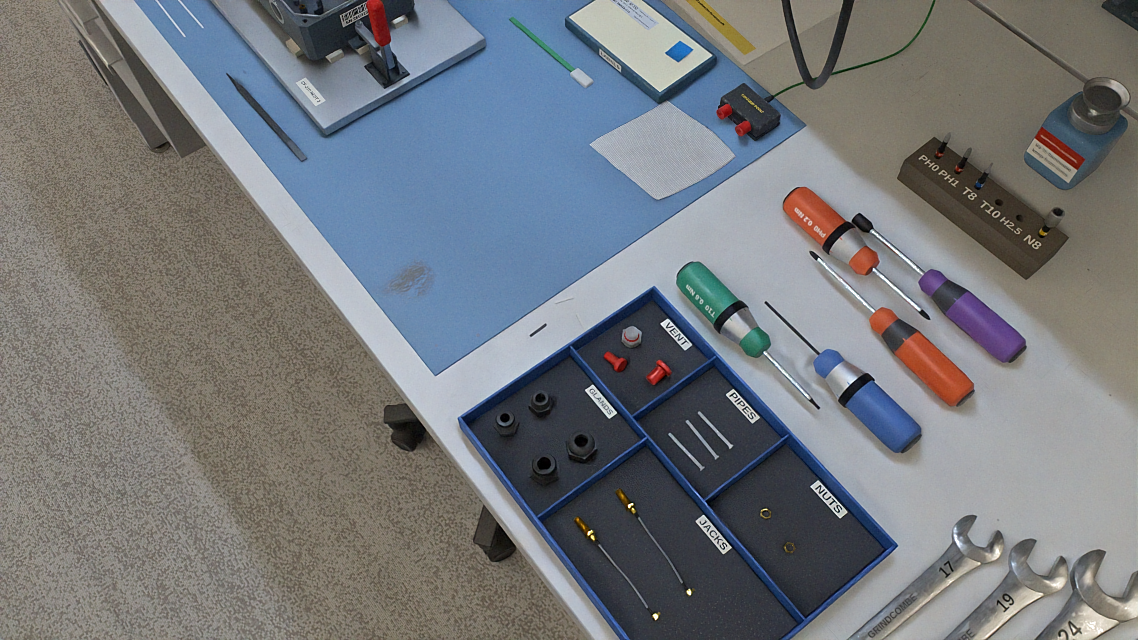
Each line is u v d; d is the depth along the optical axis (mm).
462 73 1035
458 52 1028
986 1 1085
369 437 1800
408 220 942
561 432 828
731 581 766
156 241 2016
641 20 1049
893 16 1075
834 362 836
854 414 827
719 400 842
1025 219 905
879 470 817
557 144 987
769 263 918
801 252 924
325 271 916
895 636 751
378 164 975
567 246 926
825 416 841
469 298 898
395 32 1042
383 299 898
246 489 1752
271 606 1651
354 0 993
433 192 958
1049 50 1049
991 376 859
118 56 1417
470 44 1034
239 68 1039
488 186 961
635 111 1008
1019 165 973
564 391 847
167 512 1732
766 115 980
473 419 835
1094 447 826
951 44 1054
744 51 1050
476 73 1035
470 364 867
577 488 789
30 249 2008
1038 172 963
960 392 823
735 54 1047
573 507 796
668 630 748
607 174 968
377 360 872
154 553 1696
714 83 1026
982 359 867
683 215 946
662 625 749
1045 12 1076
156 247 2009
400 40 1037
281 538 1708
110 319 1926
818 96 1019
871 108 1011
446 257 921
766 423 831
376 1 925
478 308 893
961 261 918
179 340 1902
